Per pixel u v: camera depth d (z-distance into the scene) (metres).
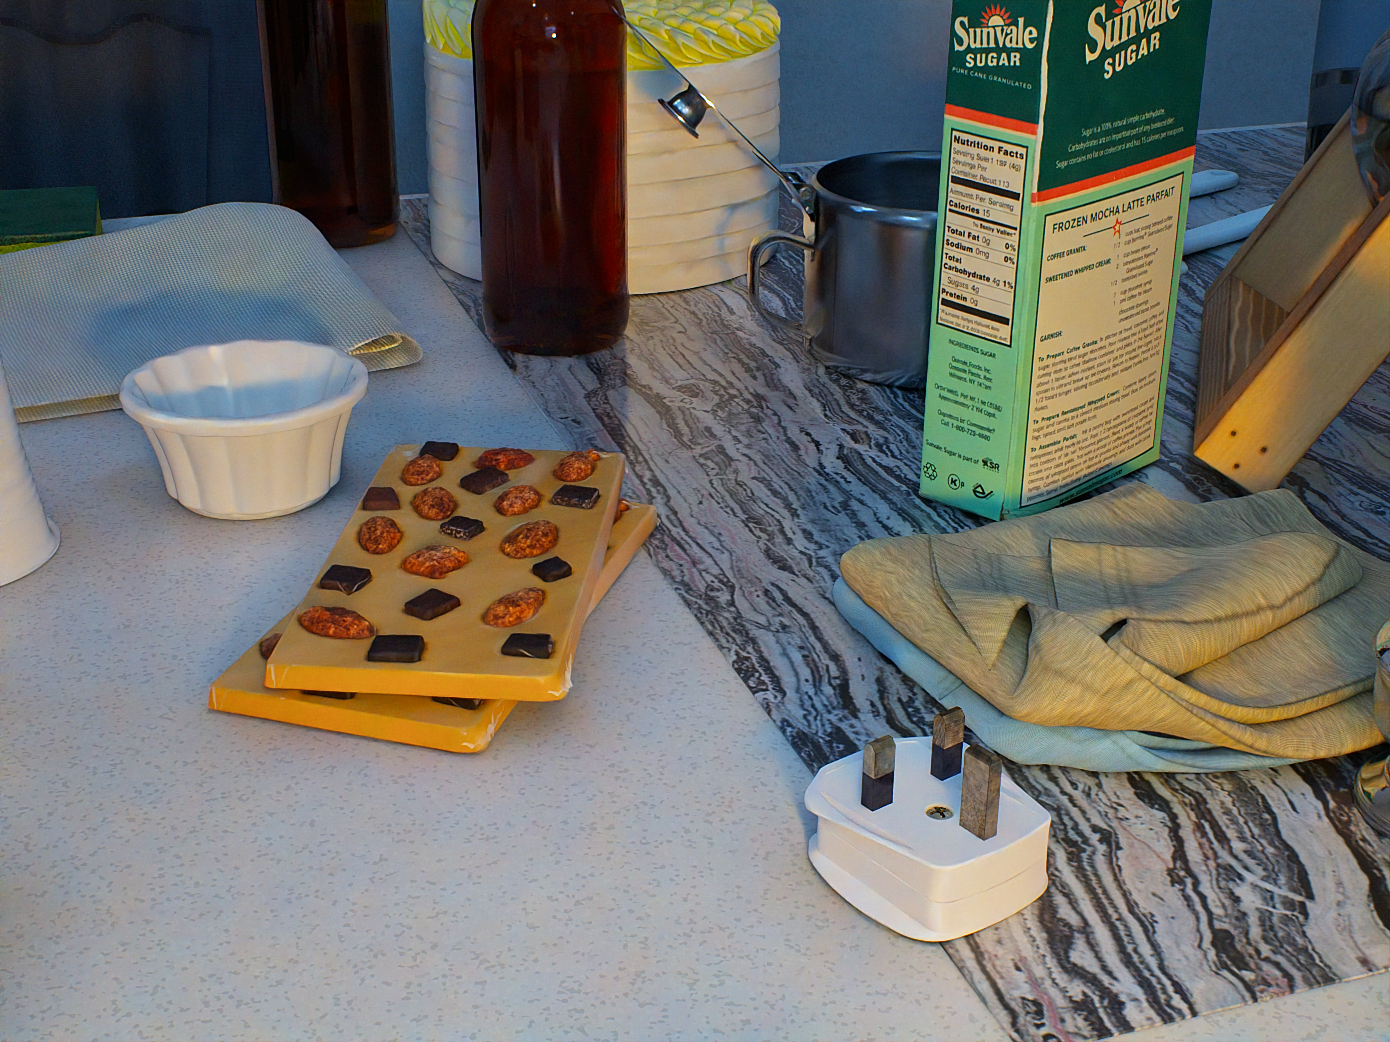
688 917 0.456
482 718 0.523
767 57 0.876
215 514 0.654
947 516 0.660
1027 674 0.499
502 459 0.640
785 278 0.896
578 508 0.613
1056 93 0.591
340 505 0.666
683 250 0.869
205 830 0.488
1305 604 0.547
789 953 0.444
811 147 2.110
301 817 0.493
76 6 1.706
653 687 0.554
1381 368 0.794
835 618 0.592
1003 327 0.623
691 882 0.469
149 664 0.564
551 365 0.790
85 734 0.529
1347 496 0.677
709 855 0.479
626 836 0.487
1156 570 0.558
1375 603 0.561
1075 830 0.489
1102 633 0.509
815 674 0.560
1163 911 0.458
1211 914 0.458
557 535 0.596
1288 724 0.514
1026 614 0.547
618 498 0.671
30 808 0.496
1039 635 0.503
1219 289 0.805
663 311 0.852
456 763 0.517
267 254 0.841
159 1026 0.420
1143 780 0.510
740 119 0.868
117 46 1.751
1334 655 0.536
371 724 0.525
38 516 0.625
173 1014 0.423
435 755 0.520
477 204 0.871
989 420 0.638
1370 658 0.534
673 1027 0.421
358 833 0.487
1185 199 0.662
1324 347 0.646
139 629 0.584
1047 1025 0.421
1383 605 0.561
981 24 0.595
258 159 1.821
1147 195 0.641
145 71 1.792
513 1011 0.425
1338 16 1.025
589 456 0.644
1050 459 0.647
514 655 0.529
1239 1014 0.426
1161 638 0.511
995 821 0.449
